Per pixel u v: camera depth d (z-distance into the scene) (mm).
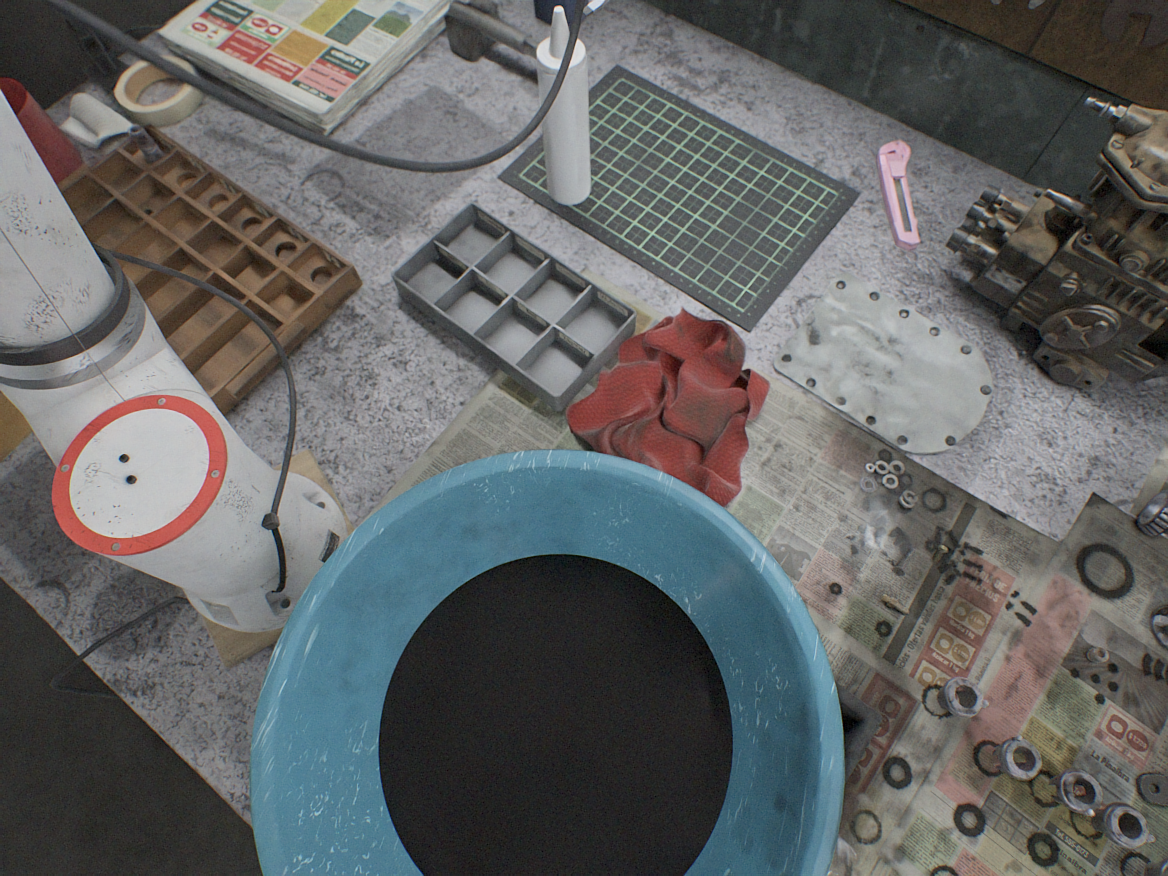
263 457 746
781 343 788
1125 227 634
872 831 597
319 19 962
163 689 656
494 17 934
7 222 424
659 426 736
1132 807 557
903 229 833
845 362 761
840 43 884
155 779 1446
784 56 945
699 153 897
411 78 965
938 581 679
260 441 754
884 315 767
